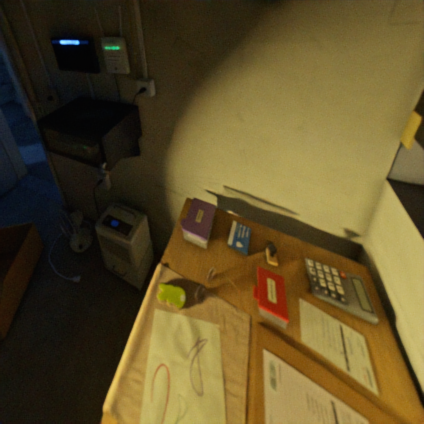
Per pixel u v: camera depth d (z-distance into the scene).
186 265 0.900
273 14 0.756
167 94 1.093
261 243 0.950
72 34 1.231
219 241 0.968
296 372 0.664
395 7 0.632
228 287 0.830
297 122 0.862
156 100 1.142
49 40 1.339
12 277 1.527
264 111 0.903
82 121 1.121
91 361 1.317
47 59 1.422
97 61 1.149
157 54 1.027
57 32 1.279
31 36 1.402
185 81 1.016
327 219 0.971
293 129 0.880
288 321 0.708
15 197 2.413
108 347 1.352
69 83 1.419
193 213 1.018
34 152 3.101
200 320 0.761
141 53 1.052
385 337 0.720
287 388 0.644
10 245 1.855
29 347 1.401
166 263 0.913
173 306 0.797
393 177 0.802
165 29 0.958
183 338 0.731
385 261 0.794
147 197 1.523
